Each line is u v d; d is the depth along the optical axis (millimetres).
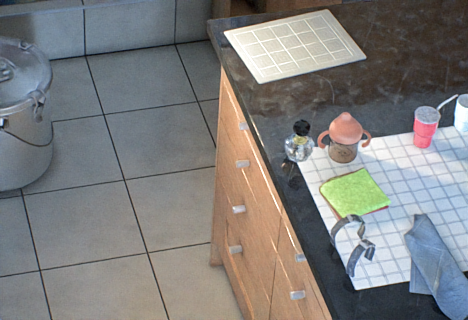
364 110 3079
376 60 3225
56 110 4393
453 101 3124
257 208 3239
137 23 4589
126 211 4055
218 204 3665
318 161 2935
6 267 3850
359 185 2859
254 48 3228
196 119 4400
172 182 4165
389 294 2648
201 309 3774
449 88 3160
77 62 4592
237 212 3359
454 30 3339
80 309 3746
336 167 2923
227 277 3874
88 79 4525
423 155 2971
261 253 3268
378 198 2831
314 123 3033
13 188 4070
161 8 4573
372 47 3264
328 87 3135
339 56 3224
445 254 2732
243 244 3445
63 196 4088
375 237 2766
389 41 3287
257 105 3070
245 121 3225
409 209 2836
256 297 3391
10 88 3900
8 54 4022
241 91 3105
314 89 3126
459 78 3192
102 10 4506
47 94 3983
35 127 3969
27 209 4036
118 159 4232
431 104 3110
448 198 2869
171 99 4471
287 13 3350
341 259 2714
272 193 3078
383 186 2886
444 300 2642
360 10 3379
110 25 4561
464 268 2713
